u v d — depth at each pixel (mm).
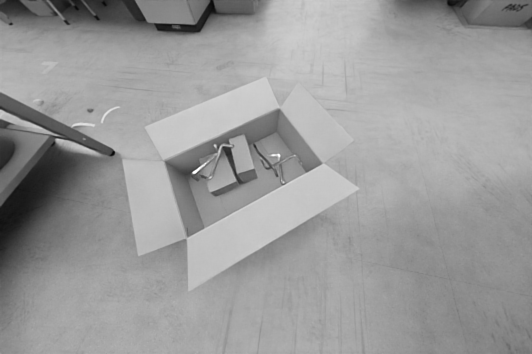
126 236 556
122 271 512
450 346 404
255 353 417
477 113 690
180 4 915
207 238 377
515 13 867
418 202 551
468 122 674
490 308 429
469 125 667
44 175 677
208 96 821
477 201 542
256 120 553
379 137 666
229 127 525
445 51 867
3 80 972
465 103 715
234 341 429
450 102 722
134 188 383
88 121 793
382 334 419
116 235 559
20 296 499
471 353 397
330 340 420
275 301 460
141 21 1185
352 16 1060
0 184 486
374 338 417
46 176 674
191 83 869
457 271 466
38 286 507
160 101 824
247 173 527
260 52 951
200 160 579
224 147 598
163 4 930
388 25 996
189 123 500
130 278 503
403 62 849
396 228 521
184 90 849
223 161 574
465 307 433
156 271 507
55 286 505
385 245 503
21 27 1247
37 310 481
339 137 418
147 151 699
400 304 442
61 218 595
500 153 609
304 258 500
